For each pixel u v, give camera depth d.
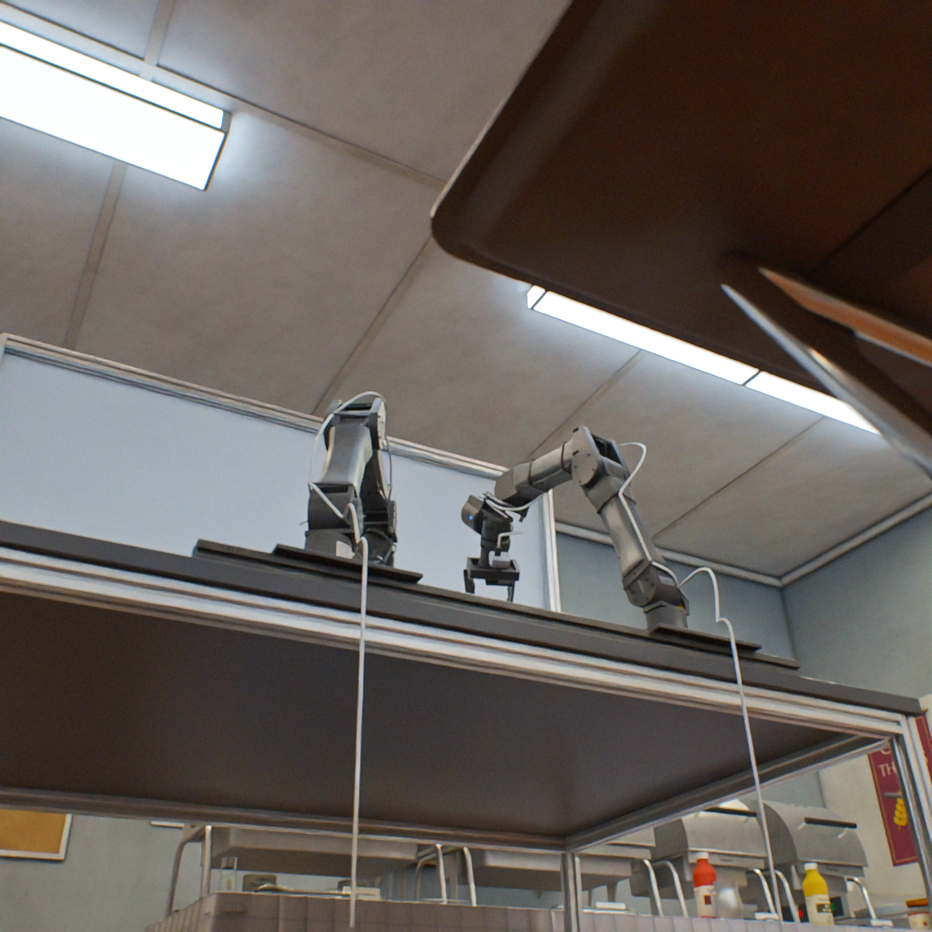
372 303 4.256
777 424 5.132
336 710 1.439
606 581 5.996
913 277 0.546
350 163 3.604
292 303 4.244
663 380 4.781
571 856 2.234
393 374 4.688
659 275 0.539
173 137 3.366
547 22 3.141
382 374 4.686
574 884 2.204
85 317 4.288
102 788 1.781
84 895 3.843
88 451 2.173
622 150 0.466
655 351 4.429
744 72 0.431
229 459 2.336
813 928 2.642
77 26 3.113
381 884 4.439
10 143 3.491
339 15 3.103
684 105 0.445
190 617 1.062
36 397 2.174
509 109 0.468
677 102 0.444
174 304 4.231
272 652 1.240
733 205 0.497
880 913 3.547
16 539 0.981
